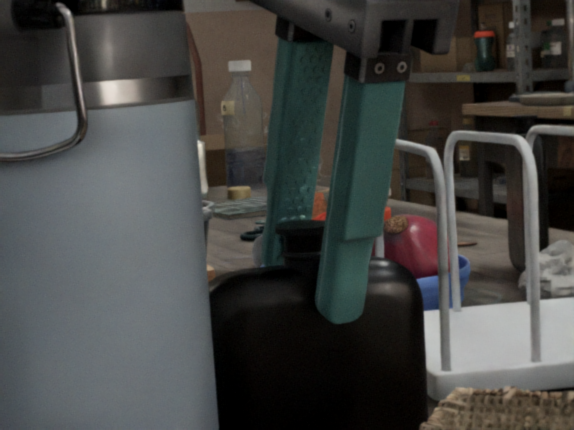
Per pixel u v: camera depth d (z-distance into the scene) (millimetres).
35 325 382
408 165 4468
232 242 1434
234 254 1346
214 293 471
